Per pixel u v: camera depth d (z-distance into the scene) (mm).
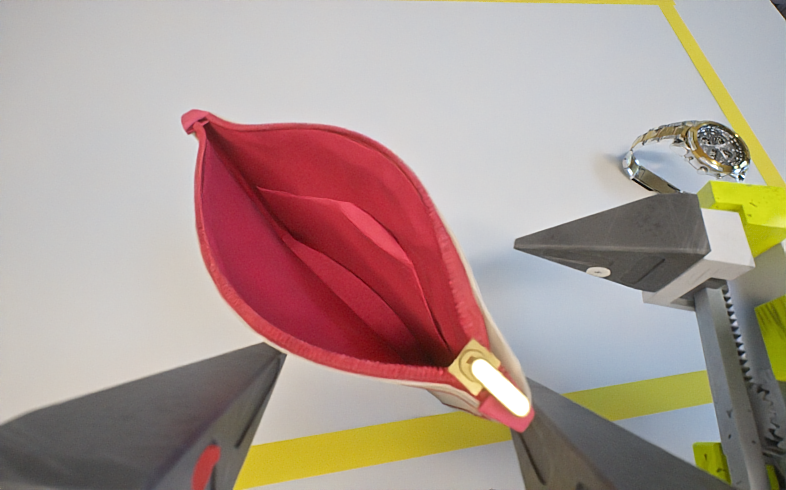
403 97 293
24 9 286
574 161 285
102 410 51
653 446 64
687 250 107
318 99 282
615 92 322
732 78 348
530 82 315
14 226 218
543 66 325
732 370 106
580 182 278
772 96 344
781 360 92
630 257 118
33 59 268
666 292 130
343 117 278
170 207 233
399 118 283
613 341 230
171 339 202
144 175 240
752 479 91
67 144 243
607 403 214
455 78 307
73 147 243
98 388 189
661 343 233
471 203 259
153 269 217
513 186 269
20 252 212
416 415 201
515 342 223
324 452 189
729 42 370
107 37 284
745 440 96
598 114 309
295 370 203
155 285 213
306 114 275
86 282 210
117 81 268
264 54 295
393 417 199
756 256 125
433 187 261
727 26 381
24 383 187
